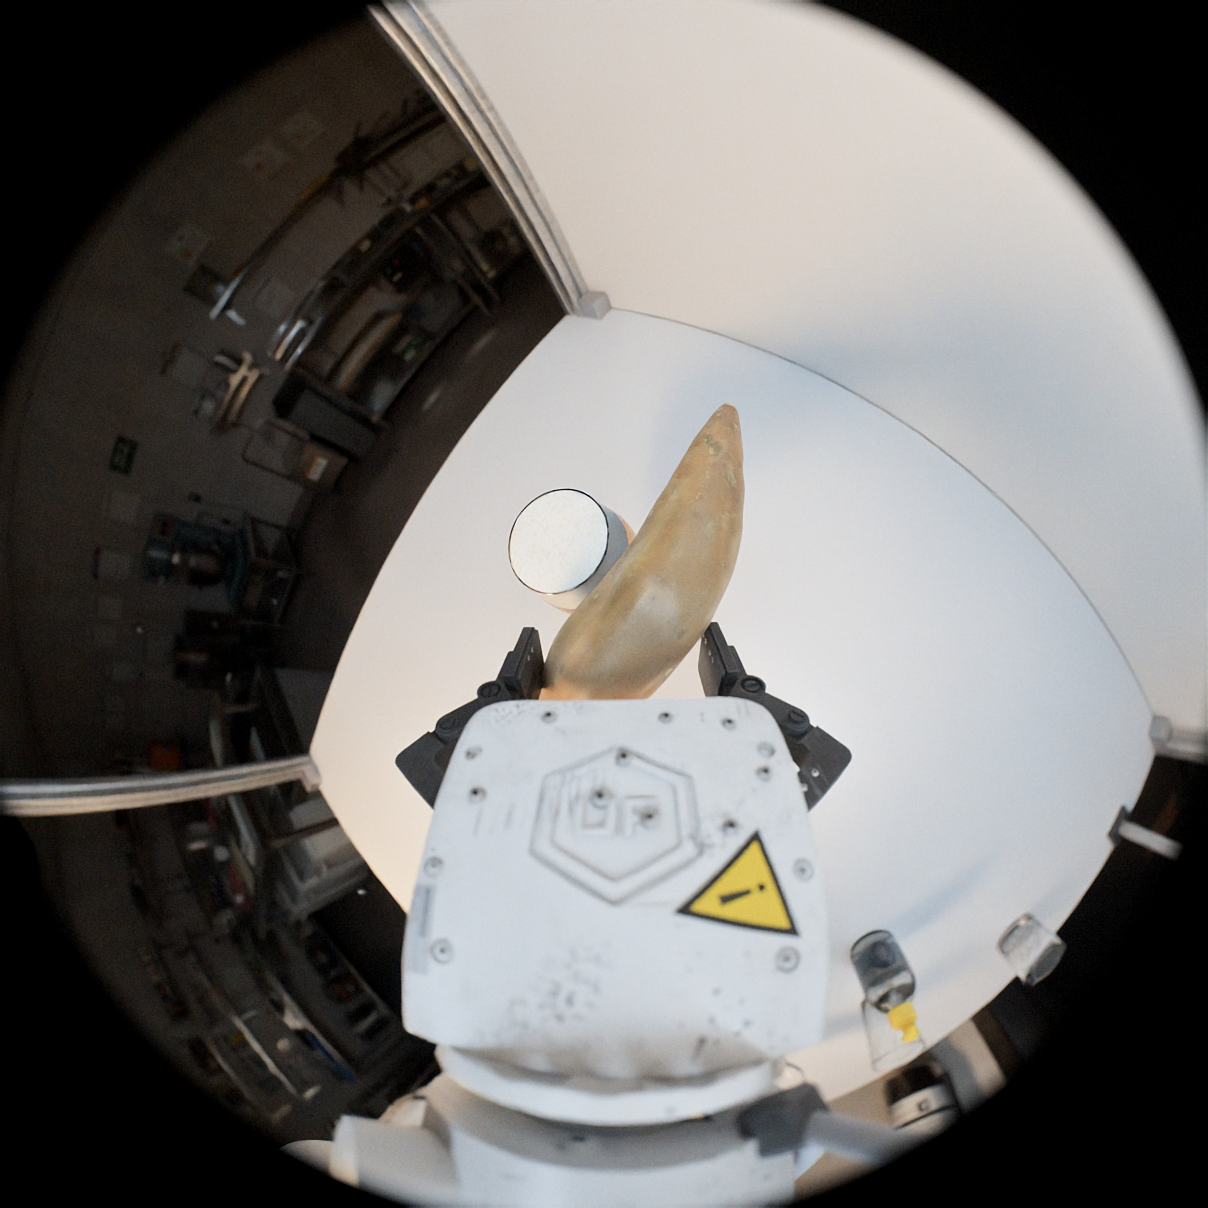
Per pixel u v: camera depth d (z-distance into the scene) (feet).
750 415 1.165
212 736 2.546
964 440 0.743
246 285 2.689
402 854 1.426
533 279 5.928
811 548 1.040
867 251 0.466
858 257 0.506
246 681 6.648
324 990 3.588
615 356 1.405
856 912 0.739
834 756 0.305
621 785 0.249
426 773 0.331
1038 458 0.482
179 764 5.091
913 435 0.926
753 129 0.284
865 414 1.005
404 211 3.845
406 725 1.494
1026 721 0.613
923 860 0.690
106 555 2.553
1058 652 0.575
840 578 0.994
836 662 0.964
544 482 1.412
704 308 1.146
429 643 1.499
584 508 0.615
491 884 0.175
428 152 2.888
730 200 0.569
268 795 3.058
